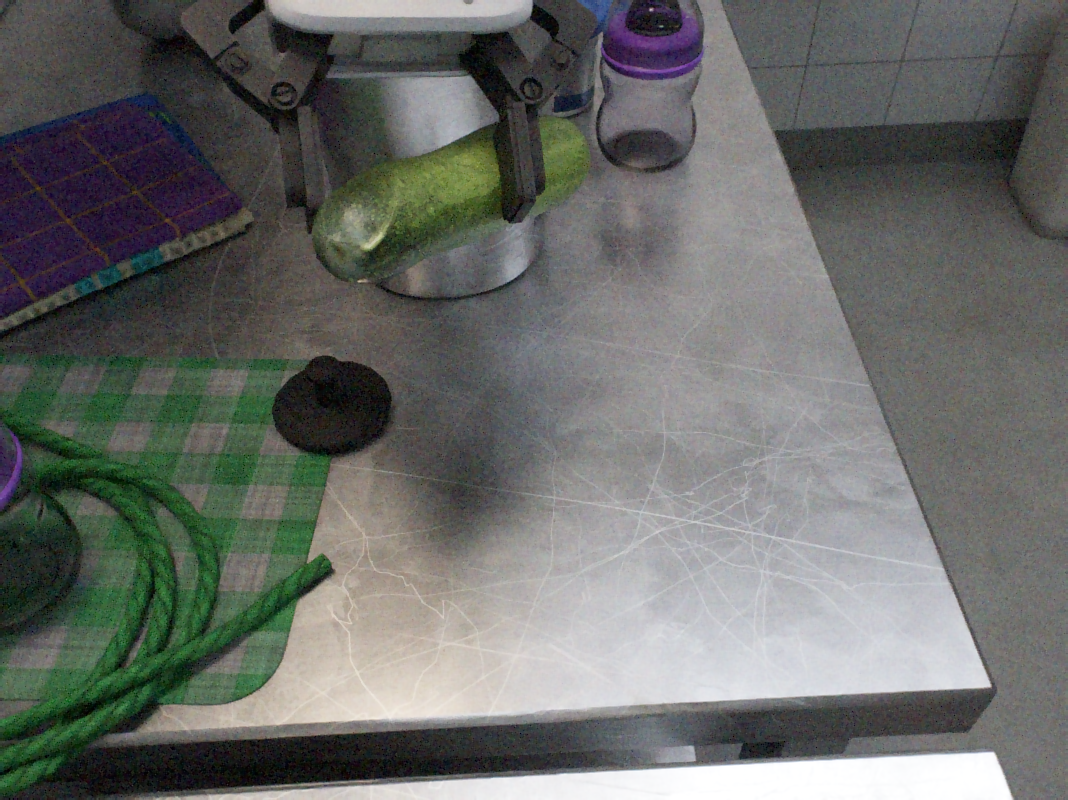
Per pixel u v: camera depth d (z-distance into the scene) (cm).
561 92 70.9
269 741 41.0
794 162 219.0
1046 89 193.6
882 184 215.4
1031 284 191.6
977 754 39.4
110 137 68.3
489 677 42.0
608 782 38.8
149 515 46.1
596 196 65.8
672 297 58.7
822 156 218.2
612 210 64.7
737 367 54.5
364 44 37.5
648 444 50.8
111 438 51.6
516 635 43.3
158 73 78.2
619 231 63.2
